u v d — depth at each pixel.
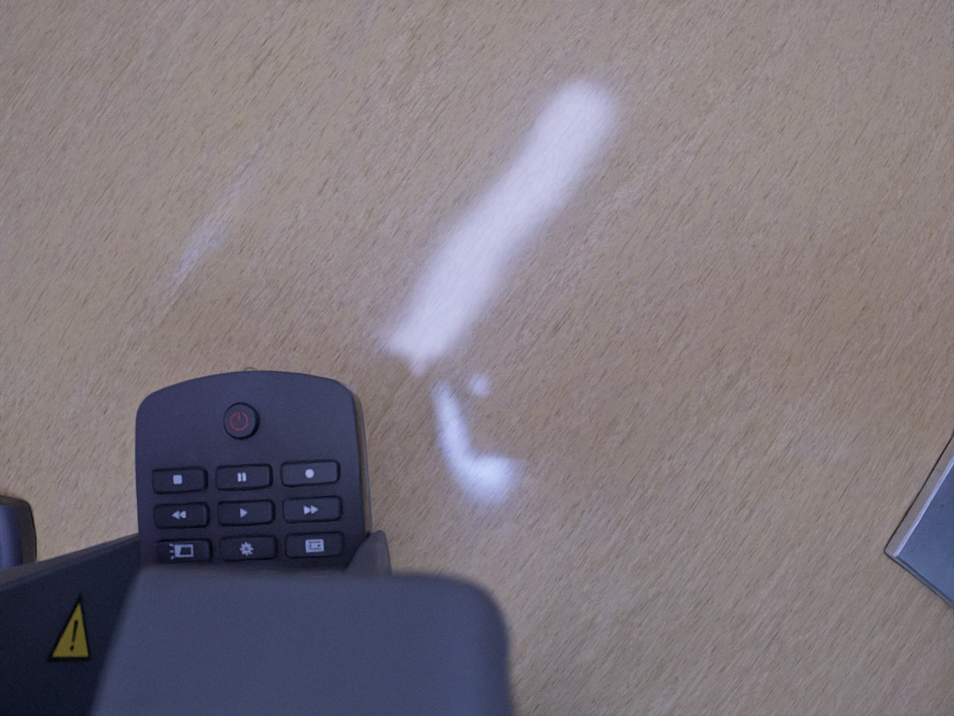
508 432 0.308
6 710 0.082
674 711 0.320
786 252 0.317
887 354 0.323
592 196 0.308
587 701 0.316
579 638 0.315
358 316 0.301
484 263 0.305
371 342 0.302
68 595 0.100
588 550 0.313
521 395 0.308
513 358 0.307
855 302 0.321
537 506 0.310
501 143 0.303
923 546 0.317
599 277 0.309
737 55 0.311
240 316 0.296
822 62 0.315
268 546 0.126
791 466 0.321
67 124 0.286
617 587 0.315
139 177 0.290
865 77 0.318
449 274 0.304
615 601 0.315
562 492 0.311
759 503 0.320
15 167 0.284
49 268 0.288
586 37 0.305
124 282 0.291
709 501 0.317
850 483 0.324
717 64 0.311
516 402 0.308
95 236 0.289
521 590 0.311
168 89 0.290
